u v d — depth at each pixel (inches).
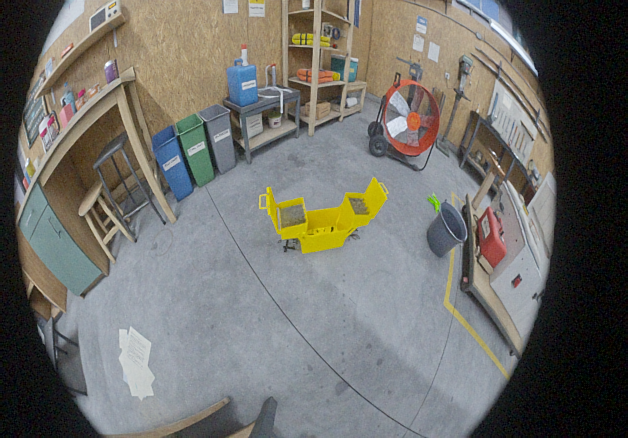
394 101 47.32
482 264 15.98
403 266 29.22
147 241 32.93
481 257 16.41
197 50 35.07
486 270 14.50
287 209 30.25
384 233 35.47
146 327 19.30
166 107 37.13
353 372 17.54
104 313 16.16
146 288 24.90
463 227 24.03
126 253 29.29
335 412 13.10
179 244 33.56
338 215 35.30
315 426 11.72
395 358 17.20
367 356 18.94
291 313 25.51
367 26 80.12
